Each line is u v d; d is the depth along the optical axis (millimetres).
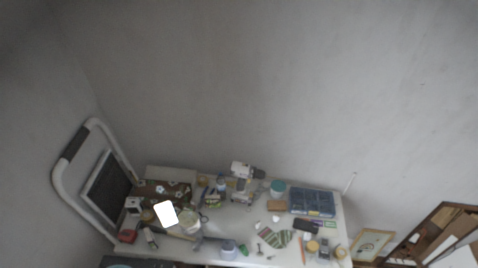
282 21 698
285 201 1184
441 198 1371
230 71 826
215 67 817
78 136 825
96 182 928
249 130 1033
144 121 1021
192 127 1035
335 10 670
